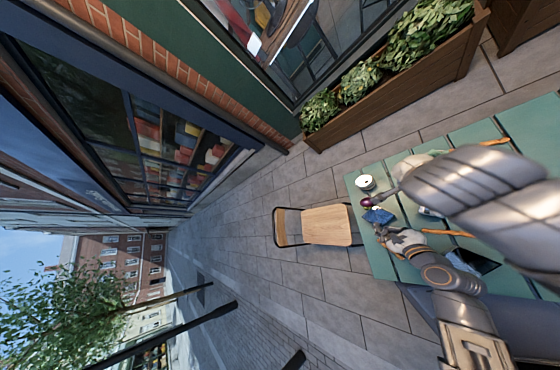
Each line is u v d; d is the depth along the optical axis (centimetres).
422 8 61.4
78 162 193.7
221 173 269.2
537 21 59.9
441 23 62.0
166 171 345.9
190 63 92.2
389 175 59.7
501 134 39.6
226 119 127.1
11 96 105.3
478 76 77.2
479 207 12.8
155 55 87.2
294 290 170.8
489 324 23.6
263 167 237.7
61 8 64.2
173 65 92.8
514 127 38.2
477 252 41.5
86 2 66.7
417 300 76.1
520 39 65.2
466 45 66.5
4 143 144.7
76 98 160.8
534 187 10.8
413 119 96.6
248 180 277.0
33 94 106.0
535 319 52.3
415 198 15.2
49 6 62.4
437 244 47.6
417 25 64.4
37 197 329.6
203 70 96.5
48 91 111.8
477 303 25.5
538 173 10.4
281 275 189.9
